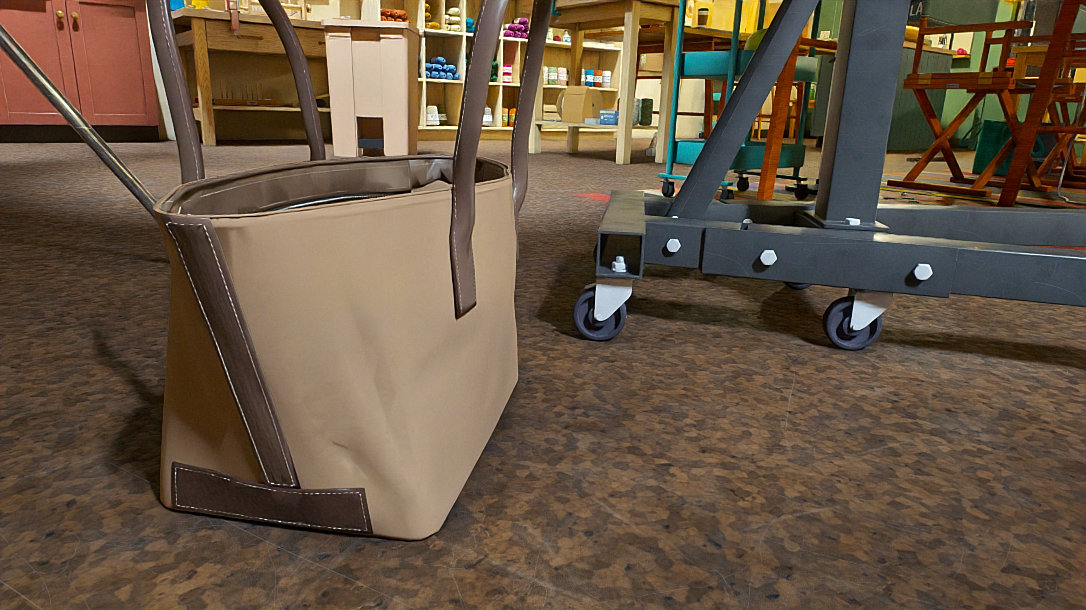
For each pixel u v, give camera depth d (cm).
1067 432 67.9
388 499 46.3
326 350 40.4
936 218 114.6
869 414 70.5
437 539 48.0
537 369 79.5
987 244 83.7
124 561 44.7
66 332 86.4
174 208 39.6
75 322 90.2
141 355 79.7
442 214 46.8
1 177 232.3
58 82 378.5
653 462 59.5
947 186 284.1
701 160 108.8
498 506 52.2
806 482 57.1
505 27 556.2
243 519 49.5
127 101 400.1
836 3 804.1
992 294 81.3
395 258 42.9
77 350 80.6
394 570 44.7
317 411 42.1
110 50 389.4
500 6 42.8
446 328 48.2
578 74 435.7
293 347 39.2
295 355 39.5
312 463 44.2
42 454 57.4
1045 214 115.1
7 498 51.1
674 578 44.8
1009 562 47.6
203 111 396.9
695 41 417.6
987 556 48.2
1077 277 78.1
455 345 49.9
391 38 345.7
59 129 388.8
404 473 45.5
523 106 61.6
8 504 50.4
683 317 101.3
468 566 45.3
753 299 112.3
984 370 83.9
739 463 59.8
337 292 39.9
